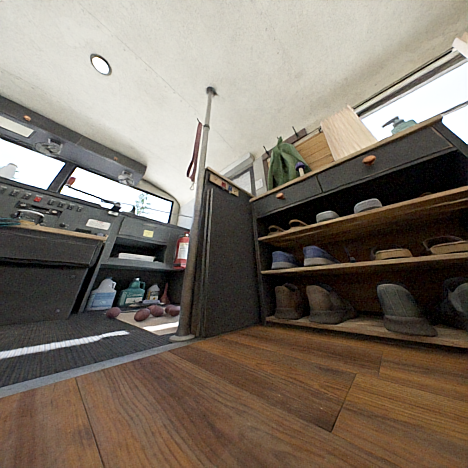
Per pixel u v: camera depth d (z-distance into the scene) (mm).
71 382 241
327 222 565
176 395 208
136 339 445
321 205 681
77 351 363
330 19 834
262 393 210
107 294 1178
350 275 713
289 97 1135
